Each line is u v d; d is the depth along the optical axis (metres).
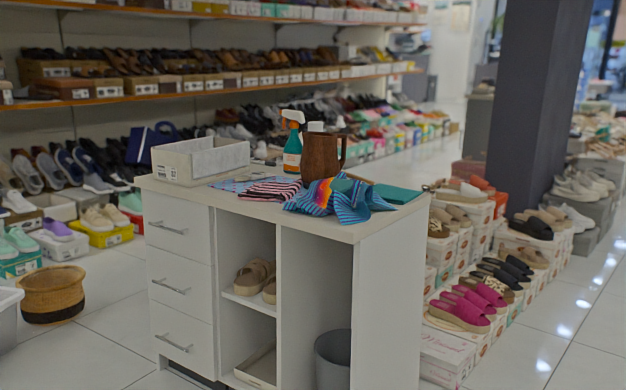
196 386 2.031
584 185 3.558
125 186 3.681
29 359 2.218
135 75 4.204
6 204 3.301
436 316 2.310
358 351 1.515
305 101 5.896
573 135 4.503
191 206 1.768
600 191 3.495
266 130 5.313
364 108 6.886
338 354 1.884
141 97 4.040
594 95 10.209
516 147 3.350
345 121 5.948
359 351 1.520
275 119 5.374
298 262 1.682
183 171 1.757
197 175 1.766
